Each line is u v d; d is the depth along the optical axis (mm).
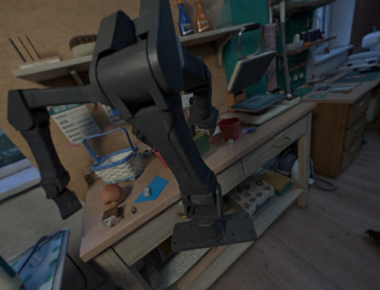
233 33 1022
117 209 517
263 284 936
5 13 600
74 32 711
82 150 834
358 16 2106
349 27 2089
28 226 790
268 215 1078
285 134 863
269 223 1028
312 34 1420
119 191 559
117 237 468
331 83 1519
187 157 242
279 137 839
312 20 1604
